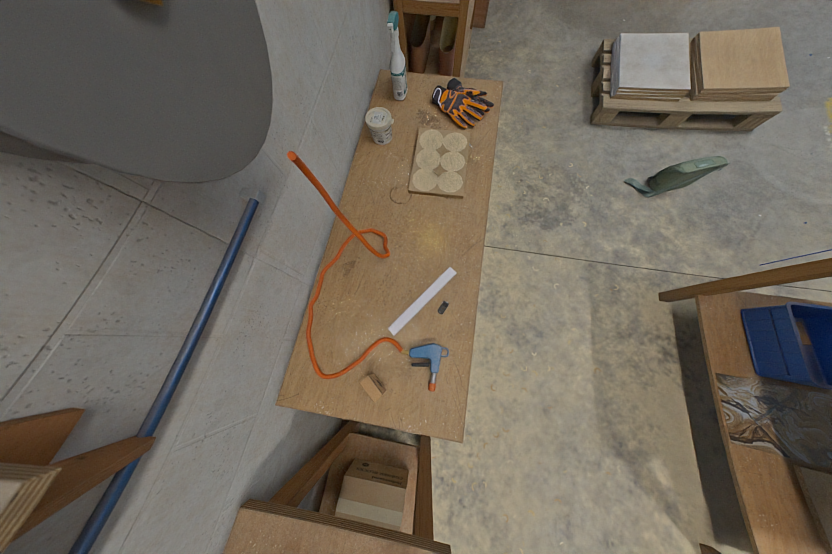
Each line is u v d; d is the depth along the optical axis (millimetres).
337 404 710
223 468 606
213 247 477
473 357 1571
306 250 792
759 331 1320
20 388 300
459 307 783
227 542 630
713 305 1416
